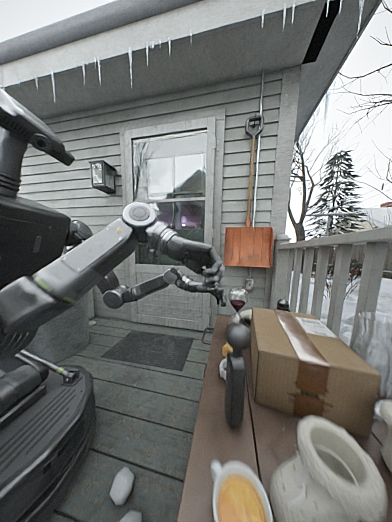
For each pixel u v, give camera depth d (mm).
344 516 151
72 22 1083
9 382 508
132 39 1051
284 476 184
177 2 954
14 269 420
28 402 523
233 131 1282
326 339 343
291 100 1166
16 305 199
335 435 189
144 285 628
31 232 420
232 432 261
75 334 1133
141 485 510
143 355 1143
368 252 452
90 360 1083
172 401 800
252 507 164
